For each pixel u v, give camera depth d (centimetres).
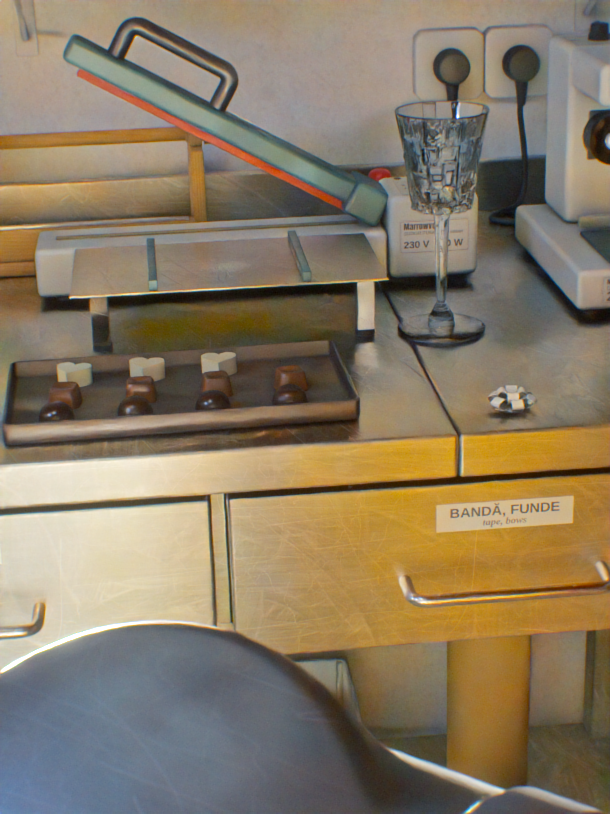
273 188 181.7
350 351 140.3
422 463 122.1
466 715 188.1
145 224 164.6
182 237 156.7
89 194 179.8
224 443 121.3
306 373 134.1
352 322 147.9
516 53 177.3
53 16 175.0
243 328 147.2
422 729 213.8
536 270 161.9
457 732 190.1
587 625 129.2
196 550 123.1
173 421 122.8
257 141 154.2
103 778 25.6
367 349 140.6
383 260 157.8
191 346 142.8
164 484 120.6
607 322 145.7
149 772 25.3
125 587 123.6
